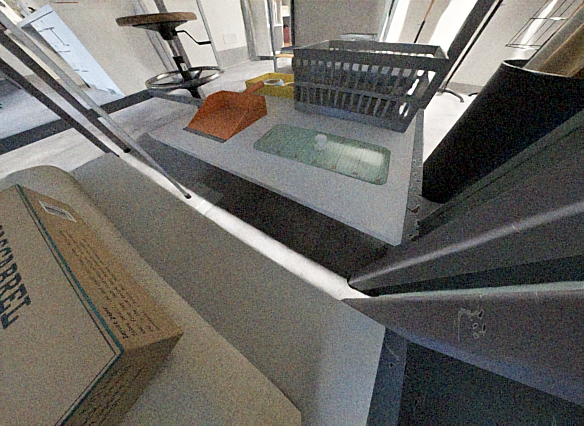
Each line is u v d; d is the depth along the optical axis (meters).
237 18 2.252
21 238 0.112
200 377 0.103
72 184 0.270
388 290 0.320
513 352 0.066
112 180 0.335
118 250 0.176
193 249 0.227
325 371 0.143
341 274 0.457
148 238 0.240
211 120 0.501
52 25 1.310
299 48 0.392
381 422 0.131
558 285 0.098
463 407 0.115
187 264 0.213
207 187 0.698
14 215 0.128
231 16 2.169
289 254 0.502
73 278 0.093
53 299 0.085
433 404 0.137
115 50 1.465
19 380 0.064
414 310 0.139
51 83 0.609
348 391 0.133
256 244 0.526
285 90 0.587
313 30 1.715
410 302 0.150
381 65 0.334
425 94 0.331
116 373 0.071
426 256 0.159
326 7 1.519
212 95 0.514
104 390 0.068
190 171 0.784
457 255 0.130
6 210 0.132
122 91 1.633
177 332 0.107
